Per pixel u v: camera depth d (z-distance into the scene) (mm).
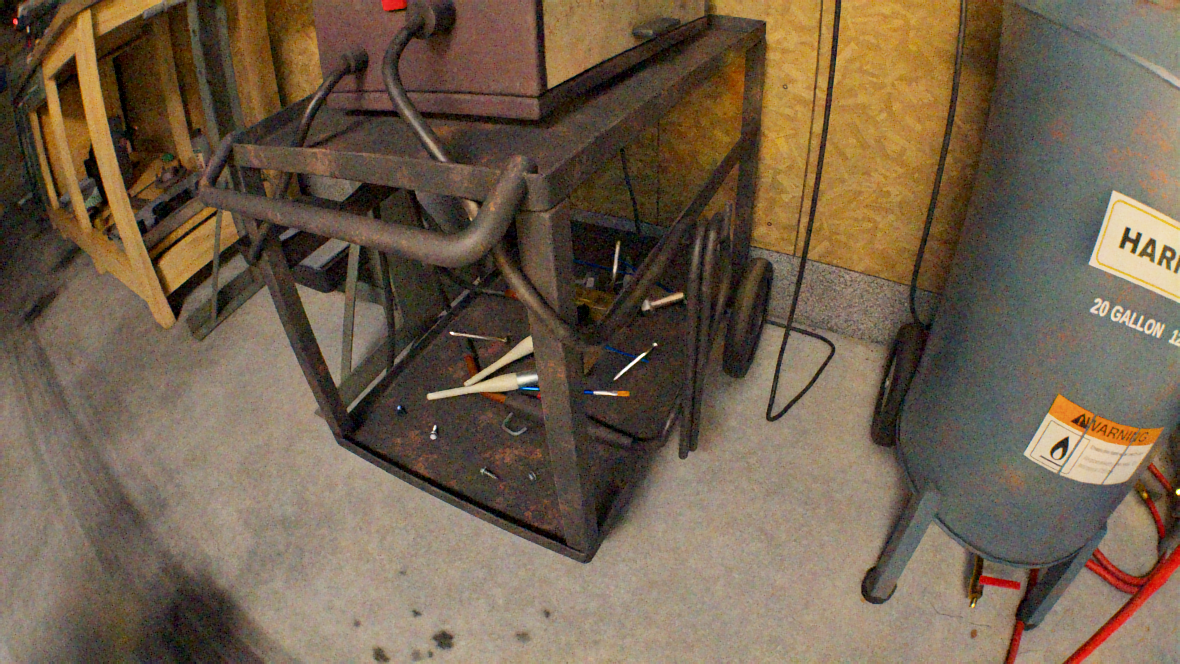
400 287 1013
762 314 970
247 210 382
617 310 459
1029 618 558
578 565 727
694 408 664
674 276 995
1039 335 397
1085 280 341
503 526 617
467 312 930
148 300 1096
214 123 977
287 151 405
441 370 826
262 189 494
